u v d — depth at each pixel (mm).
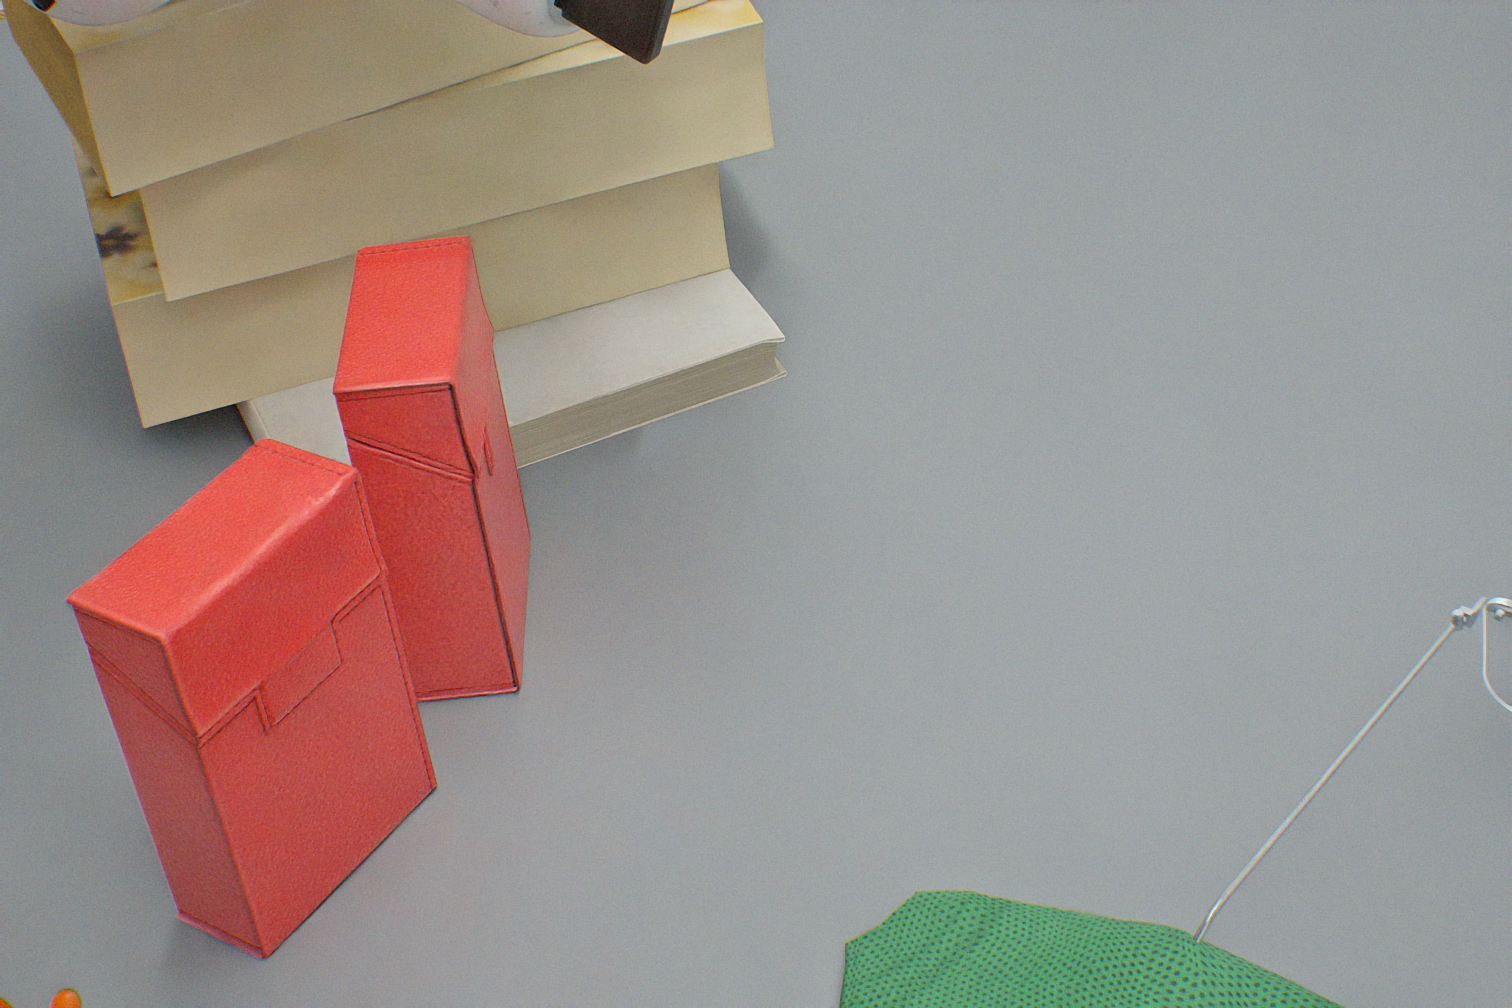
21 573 675
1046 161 799
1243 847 554
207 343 695
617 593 645
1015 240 763
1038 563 639
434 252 605
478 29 674
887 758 587
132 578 514
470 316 595
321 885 562
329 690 547
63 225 824
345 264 696
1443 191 763
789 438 692
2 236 822
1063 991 509
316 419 695
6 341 770
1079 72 844
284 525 524
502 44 678
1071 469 669
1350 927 532
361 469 575
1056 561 639
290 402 703
